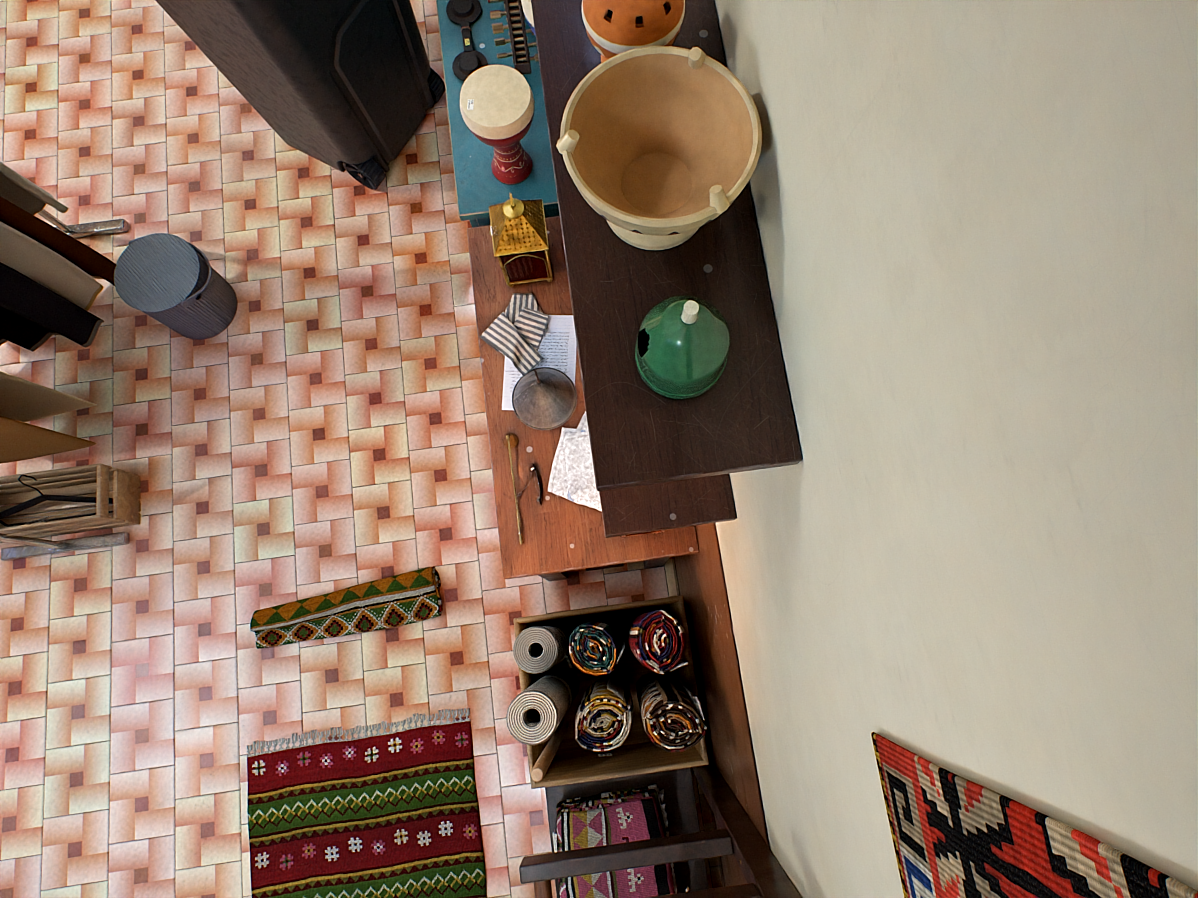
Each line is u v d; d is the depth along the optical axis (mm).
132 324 2695
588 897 2021
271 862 2309
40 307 2181
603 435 736
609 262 775
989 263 359
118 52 2932
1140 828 307
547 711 1586
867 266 507
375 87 2467
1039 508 345
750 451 730
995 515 385
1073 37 284
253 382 2639
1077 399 308
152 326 2692
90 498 2478
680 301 674
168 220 2781
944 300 407
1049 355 323
